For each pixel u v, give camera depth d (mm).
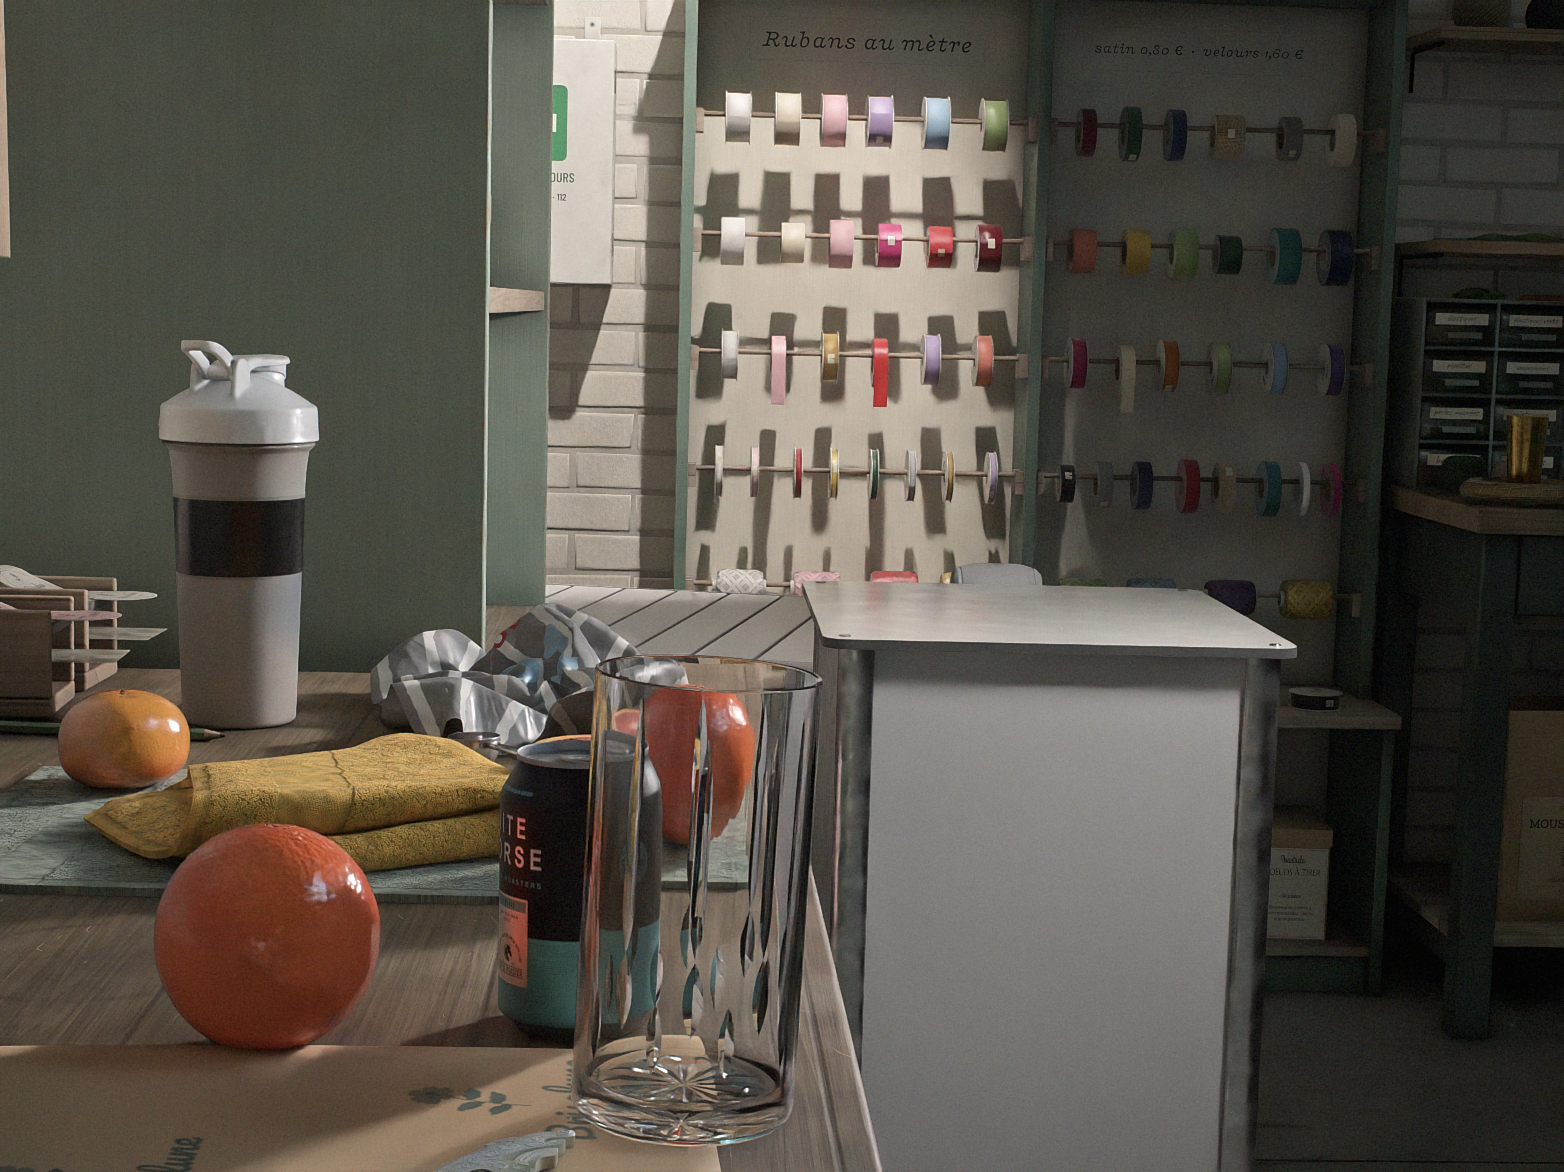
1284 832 4101
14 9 1664
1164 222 4248
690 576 4184
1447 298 4319
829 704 2329
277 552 1455
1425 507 4005
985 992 2171
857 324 4245
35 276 1687
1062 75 4209
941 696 2137
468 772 1183
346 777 1165
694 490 4268
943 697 2137
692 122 4030
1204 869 2165
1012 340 4261
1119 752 2149
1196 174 4240
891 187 4219
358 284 1697
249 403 1431
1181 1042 2184
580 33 4199
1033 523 4137
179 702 1554
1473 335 4087
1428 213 4301
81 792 1249
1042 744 2146
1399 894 4198
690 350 4076
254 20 1672
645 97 4213
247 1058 823
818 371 4252
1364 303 4208
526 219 2505
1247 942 2168
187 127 1679
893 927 2161
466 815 1123
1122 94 4217
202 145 1681
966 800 2150
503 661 1535
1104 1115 2190
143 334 1695
